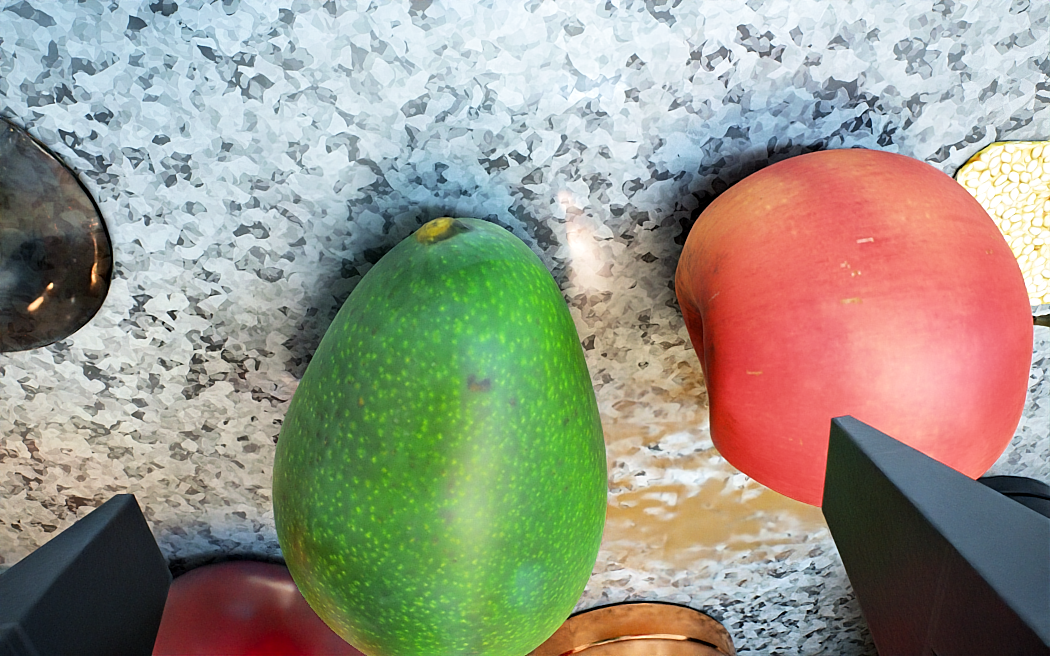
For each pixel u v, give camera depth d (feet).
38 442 0.730
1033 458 0.823
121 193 0.585
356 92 0.550
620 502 0.822
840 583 0.937
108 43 0.520
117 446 0.738
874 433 0.223
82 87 0.537
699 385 0.733
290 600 0.776
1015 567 0.170
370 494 0.507
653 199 0.614
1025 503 0.813
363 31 0.526
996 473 0.834
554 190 0.605
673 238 0.636
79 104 0.543
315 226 0.612
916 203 0.470
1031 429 0.796
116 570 0.230
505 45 0.537
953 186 0.492
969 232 0.465
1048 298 0.684
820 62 0.556
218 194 0.591
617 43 0.540
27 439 0.727
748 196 0.509
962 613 0.179
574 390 0.531
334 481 0.517
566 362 0.525
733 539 0.871
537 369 0.507
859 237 0.461
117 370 0.685
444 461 0.498
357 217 0.609
